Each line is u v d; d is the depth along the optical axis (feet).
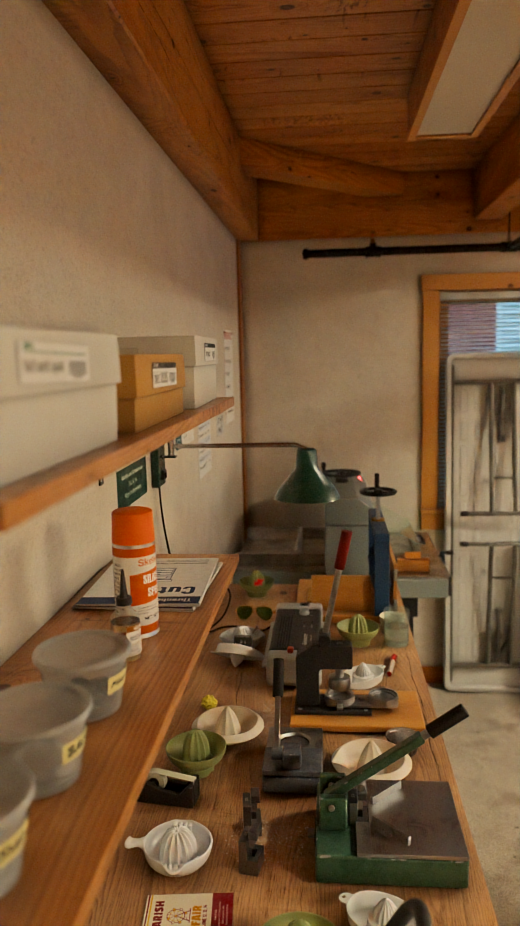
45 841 2.118
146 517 3.590
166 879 4.340
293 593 9.508
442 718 4.397
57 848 2.087
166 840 4.467
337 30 6.668
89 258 4.690
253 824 4.415
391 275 12.383
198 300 8.644
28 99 3.743
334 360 12.686
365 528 10.084
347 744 5.533
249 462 13.097
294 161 10.496
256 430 12.998
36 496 1.604
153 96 5.423
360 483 11.550
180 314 7.578
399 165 11.595
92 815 2.236
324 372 12.733
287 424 12.930
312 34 6.740
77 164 4.477
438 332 12.393
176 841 4.429
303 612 7.783
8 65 3.508
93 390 2.245
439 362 12.777
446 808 4.585
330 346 12.656
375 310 12.495
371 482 12.948
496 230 12.026
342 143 10.295
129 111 5.676
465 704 12.507
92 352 2.203
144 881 4.327
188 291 8.027
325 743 5.824
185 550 7.714
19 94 3.633
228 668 7.272
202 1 6.058
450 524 12.681
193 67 6.466
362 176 11.412
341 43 6.954
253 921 3.999
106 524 4.993
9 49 3.520
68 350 1.985
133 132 5.790
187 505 7.848
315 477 6.123
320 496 6.042
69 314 4.317
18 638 3.564
